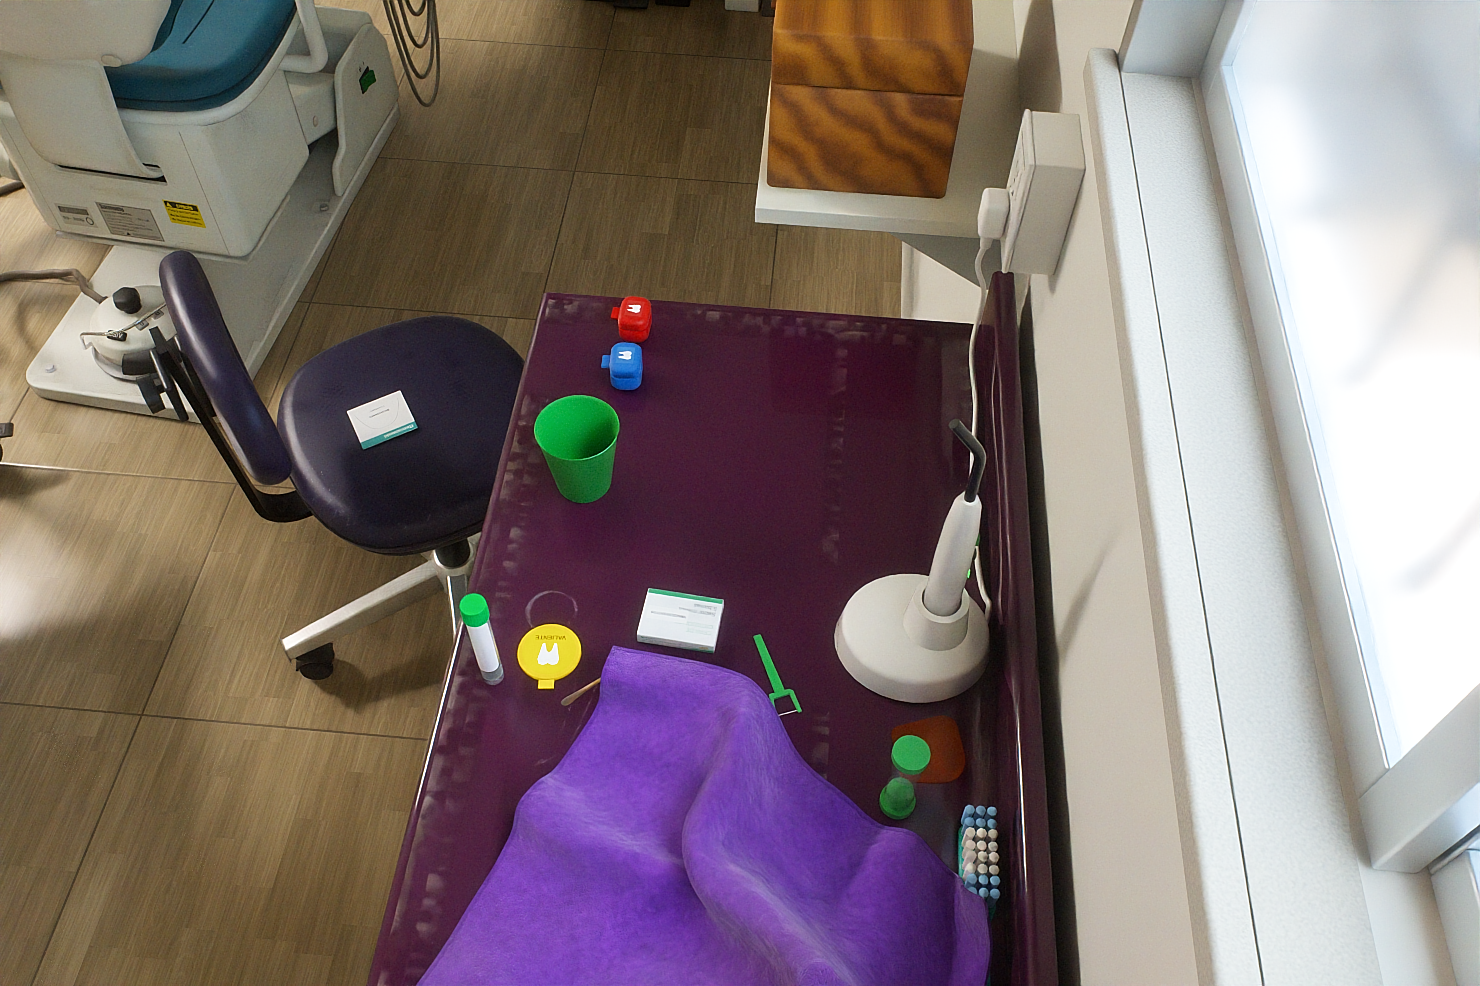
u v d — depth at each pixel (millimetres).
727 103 2876
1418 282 549
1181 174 809
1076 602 881
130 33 1780
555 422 1061
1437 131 543
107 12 1728
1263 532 642
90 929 1742
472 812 913
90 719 1931
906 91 1110
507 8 3084
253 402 1356
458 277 2522
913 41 1070
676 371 1173
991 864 868
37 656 1994
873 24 1079
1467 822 489
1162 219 783
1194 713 580
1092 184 936
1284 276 703
